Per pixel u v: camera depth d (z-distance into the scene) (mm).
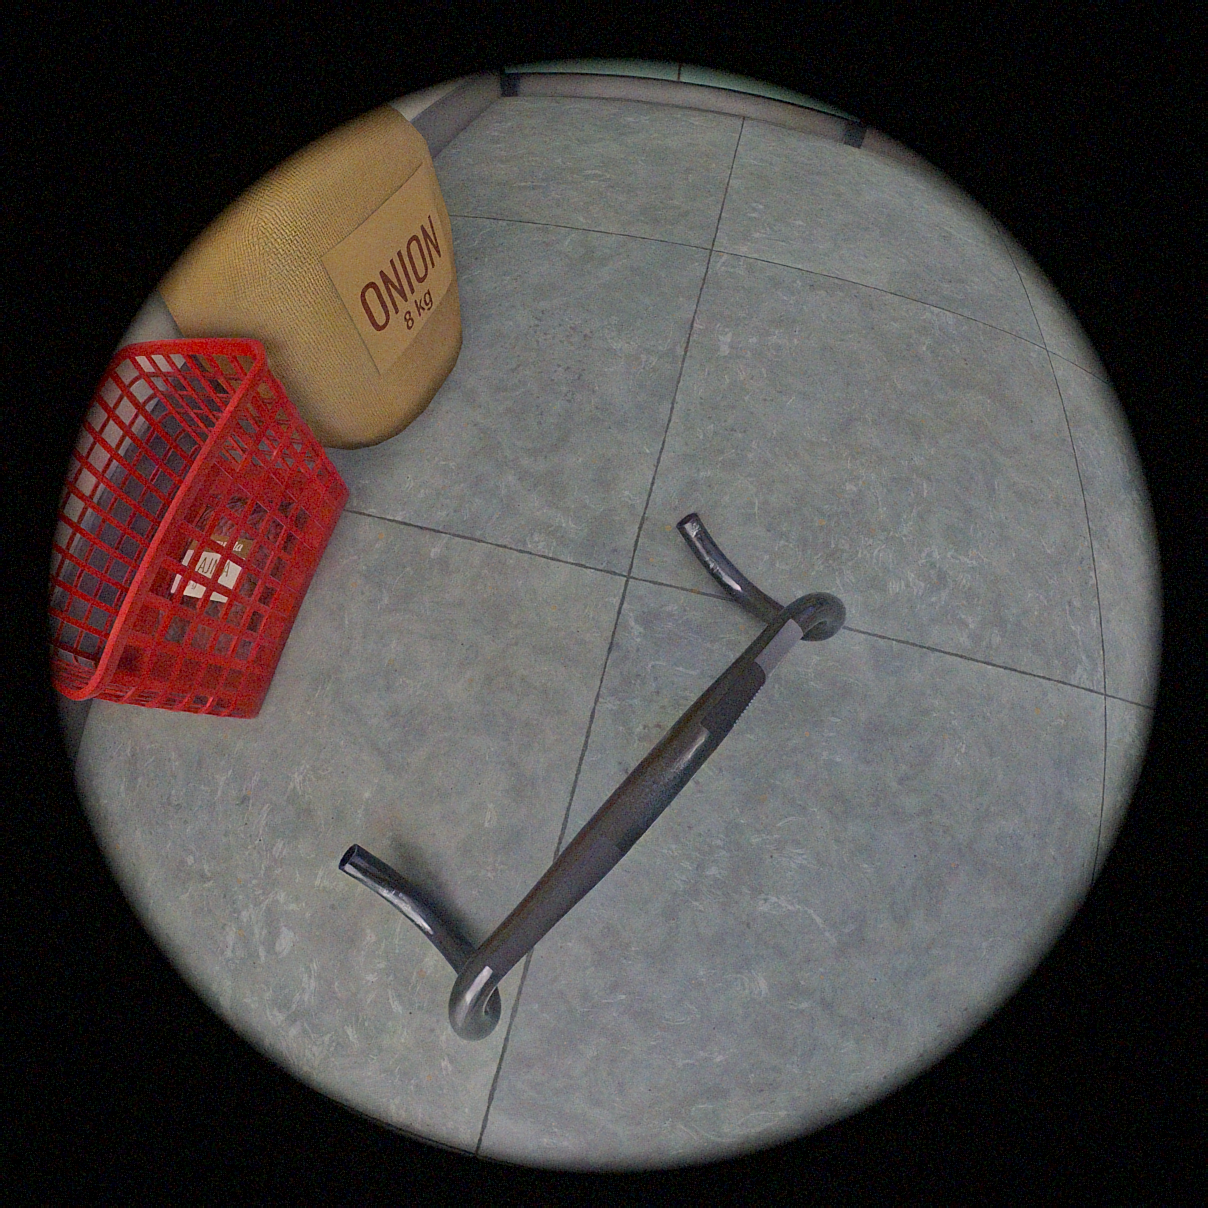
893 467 550
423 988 375
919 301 655
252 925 386
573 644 476
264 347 353
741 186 747
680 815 425
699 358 601
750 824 423
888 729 450
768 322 627
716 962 385
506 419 567
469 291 644
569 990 377
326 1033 358
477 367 594
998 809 424
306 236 325
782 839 418
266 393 433
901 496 537
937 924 391
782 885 406
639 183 743
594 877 282
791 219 715
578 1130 336
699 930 394
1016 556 514
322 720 450
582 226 697
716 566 474
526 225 698
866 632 482
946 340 628
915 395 589
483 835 418
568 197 726
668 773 298
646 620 485
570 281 650
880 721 453
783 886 405
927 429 571
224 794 424
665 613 488
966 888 401
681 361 599
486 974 264
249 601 404
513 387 583
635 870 410
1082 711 454
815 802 429
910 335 628
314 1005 366
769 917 397
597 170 758
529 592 494
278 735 444
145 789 422
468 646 475
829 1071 351
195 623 344
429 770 436
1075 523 531
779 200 735
